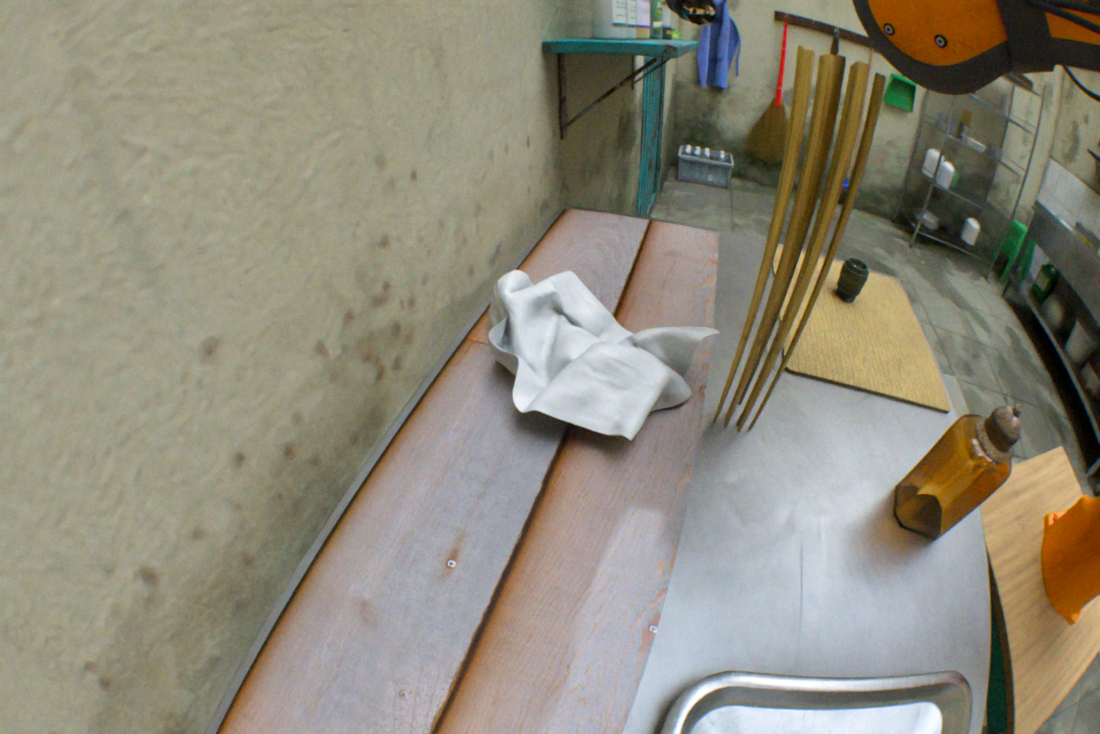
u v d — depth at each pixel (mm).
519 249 619
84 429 119
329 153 250
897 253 2063
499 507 308
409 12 262
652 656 221
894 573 226
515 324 386
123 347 141
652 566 267
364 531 293
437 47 313
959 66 88
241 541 235
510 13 401
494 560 277
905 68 123
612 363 324
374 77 261
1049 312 1244
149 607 150
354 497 315
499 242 550
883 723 142
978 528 225
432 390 397
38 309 87
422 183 363
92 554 116
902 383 359
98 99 85
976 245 2000
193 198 163
